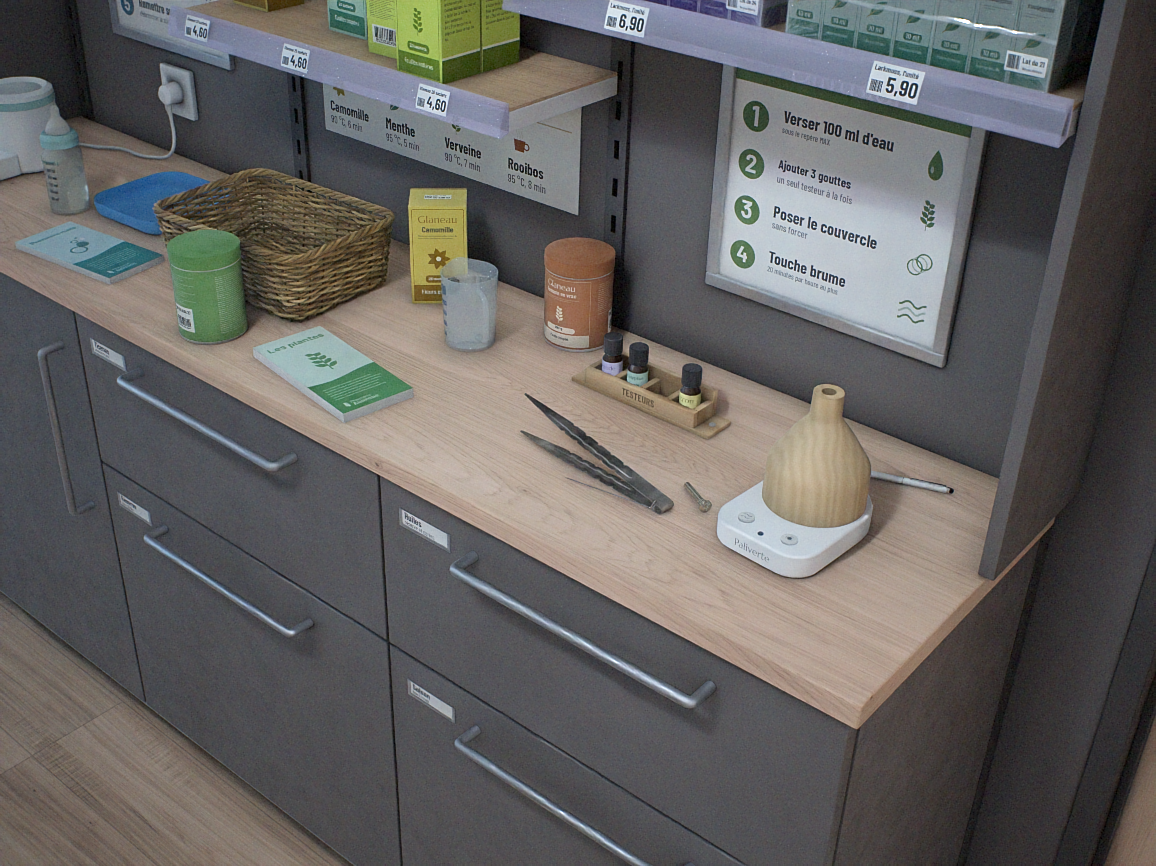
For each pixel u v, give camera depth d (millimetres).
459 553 1525
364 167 2043
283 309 1795
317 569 1743
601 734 1484
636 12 1345
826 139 1501
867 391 1604
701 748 1382
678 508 1456
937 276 1477
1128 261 1326
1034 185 1371
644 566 1366
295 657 1875
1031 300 1422
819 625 1293
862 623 1298
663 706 1396
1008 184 1388
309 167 2130
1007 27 1129
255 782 2124
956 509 1467
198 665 2092
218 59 2157
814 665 1244
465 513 1469
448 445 1553
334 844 2026
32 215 2097
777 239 1596
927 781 1514
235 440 1751
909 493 1492
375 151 2012
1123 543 1495
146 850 2178
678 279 1727
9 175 2216
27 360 2069
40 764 2332
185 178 2199
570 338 1744
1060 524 1538
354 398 1613
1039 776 1697
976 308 1468
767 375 1693
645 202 1713
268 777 2085
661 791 1454
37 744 2372
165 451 1889
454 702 1653
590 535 1410
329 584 1738
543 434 1579
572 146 1754
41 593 2407
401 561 1608
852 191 1505
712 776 1388
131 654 2248
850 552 1395
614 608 1385
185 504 1911
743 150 1579
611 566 1365
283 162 2168
